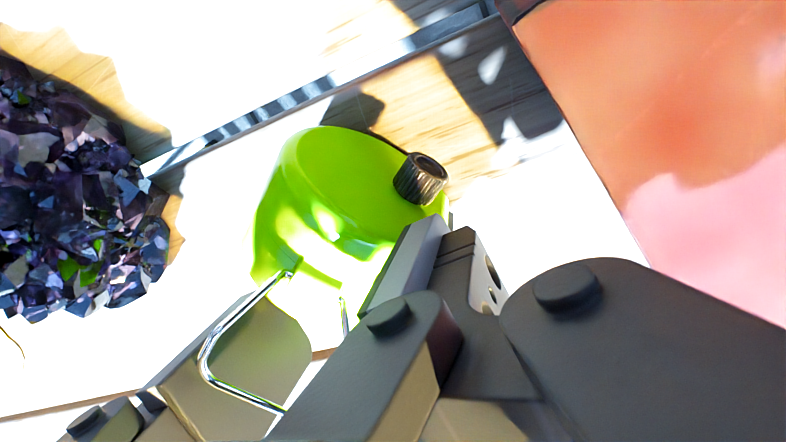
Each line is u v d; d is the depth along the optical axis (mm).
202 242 152
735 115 55
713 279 68
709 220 63
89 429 63
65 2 116
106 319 184
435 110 114
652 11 51
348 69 844
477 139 116
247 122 938
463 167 121
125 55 121
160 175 143
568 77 57
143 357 194
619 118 58
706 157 59
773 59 51
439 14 102
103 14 116
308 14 107
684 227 64
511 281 138
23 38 123
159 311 175
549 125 111
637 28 53
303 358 102
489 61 106
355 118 119
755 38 51
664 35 52
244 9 109
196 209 145
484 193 124
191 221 148
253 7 108
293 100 896
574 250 128
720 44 52
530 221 126
